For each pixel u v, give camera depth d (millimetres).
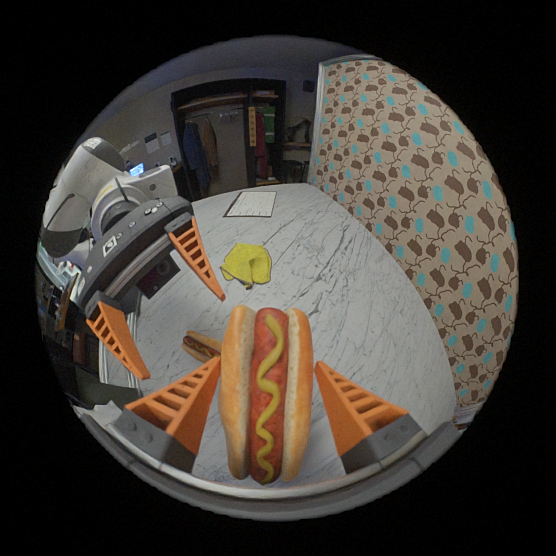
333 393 52
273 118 1086
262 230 542
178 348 285
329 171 671
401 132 184
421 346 273
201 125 1017
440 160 121
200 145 1100
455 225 176
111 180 64
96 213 53
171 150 1126
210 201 719
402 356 269
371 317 347
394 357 272
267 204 665
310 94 895
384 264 466
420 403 161
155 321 317
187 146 935
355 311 359
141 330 293
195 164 1139
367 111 228
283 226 560
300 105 1088
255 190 788
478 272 116
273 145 1513
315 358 293
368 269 447
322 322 344
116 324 53
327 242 514
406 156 236
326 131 506
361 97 185
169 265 153
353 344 307
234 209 638
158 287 149
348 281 416
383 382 237
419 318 331
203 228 558
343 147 482
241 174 1950
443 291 270
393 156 286
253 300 376
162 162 1197
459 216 149
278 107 915
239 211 625
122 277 68
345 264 455
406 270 435
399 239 433
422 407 148
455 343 194
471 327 133
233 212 621
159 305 348
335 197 728
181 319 332
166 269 151
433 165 158
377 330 323
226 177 1898
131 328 267
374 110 199
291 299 380
